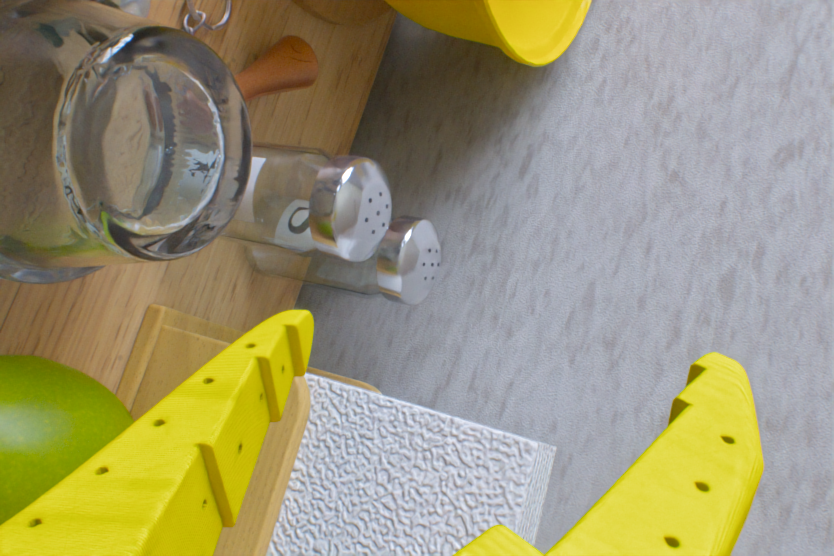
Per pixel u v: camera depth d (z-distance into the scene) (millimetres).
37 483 175
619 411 295
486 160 364
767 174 305
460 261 349
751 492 83
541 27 341
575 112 353
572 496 290
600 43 362
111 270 256
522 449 201
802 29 322
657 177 324
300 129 340
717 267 300
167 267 279
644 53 350
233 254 312
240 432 101
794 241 291
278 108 323
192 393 100
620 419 294
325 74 351
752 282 292
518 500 197
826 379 269
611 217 326
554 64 368
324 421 234
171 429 93
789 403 271
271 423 235
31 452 175
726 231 304
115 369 265
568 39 342
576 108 354
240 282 319
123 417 205
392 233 283
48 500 82
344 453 227
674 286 304
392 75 410
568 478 293
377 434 224
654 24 353
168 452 89
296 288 358
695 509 78
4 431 173
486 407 318
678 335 296
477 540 62
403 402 224
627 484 82
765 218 299
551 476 296
